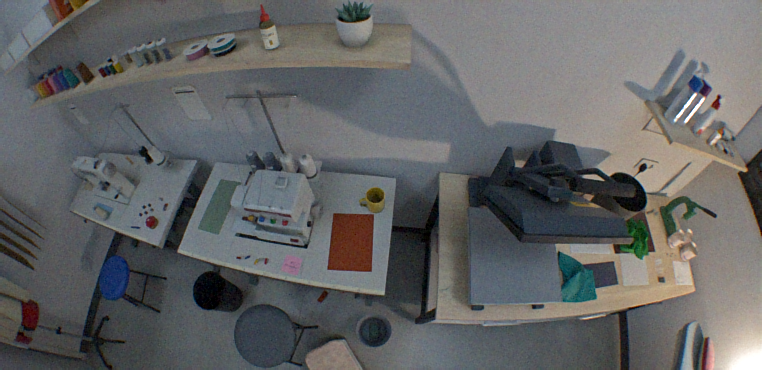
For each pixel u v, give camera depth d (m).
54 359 0.824
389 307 1.633
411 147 1.143
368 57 0.582
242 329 1.157
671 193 1.059
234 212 1.201
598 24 0.526
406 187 1.416
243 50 0.646
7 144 0.713
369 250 1.087
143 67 0.687
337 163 1.314
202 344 1.460
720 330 0.443
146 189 1.294
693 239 0.803
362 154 1.229
